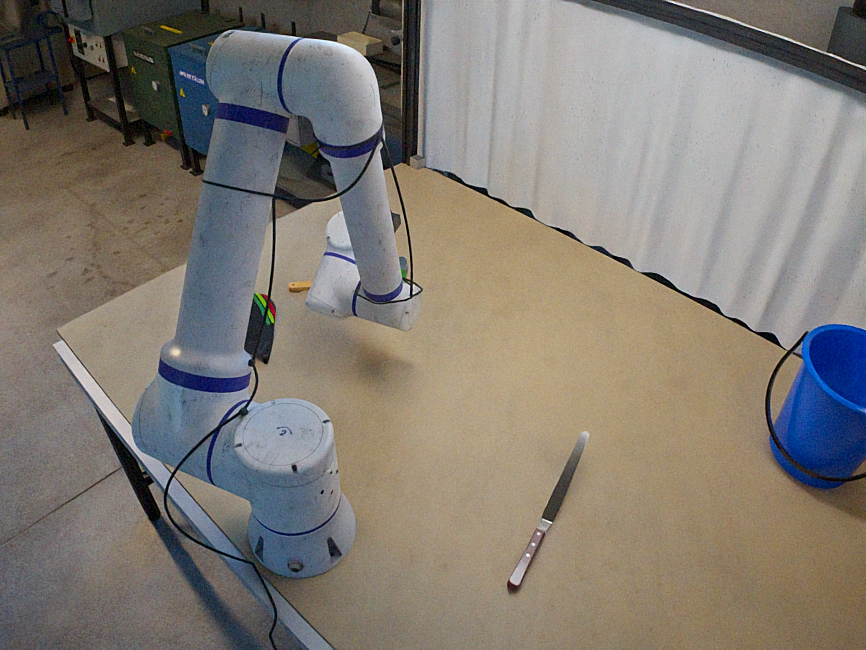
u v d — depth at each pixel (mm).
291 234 1933
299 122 3017
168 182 3858
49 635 1763
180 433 1031
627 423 1426
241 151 976
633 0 1442
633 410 1456
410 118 2165
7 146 4260
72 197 3711
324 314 1482
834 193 1384
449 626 1063
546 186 1961
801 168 1411
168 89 3655
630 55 1583
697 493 1285
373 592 1106
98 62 3960
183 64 3402
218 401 1041
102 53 3853
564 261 1885
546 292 1771
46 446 2319
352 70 925
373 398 1455
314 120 982
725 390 1513
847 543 1185
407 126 2191
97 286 3070
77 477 2226
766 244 1561
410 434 1382
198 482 1259
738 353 1615
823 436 1210
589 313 1711
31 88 4337
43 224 3480
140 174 3932
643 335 1653
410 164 2275
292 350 1559
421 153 2307
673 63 1515
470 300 1731
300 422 1028
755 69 1370
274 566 1108
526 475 1312
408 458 1334
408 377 1509
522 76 1840
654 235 1786
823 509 1251
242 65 954
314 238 1921
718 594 1111
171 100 3691
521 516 1238
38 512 2096
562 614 1084
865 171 1293
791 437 1291
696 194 1646
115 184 3833
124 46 3913
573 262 1883
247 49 953
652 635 1053
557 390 1496
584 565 1159
